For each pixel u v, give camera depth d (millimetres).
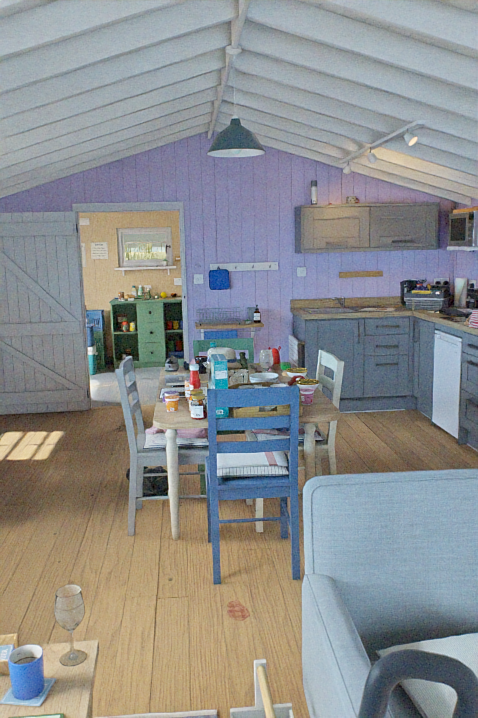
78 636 2593
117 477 4372
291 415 2852
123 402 3357
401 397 5888
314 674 1679
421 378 5611
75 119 3953
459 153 4174
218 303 6144
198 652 2471
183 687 2278
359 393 5782
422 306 5749
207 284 6103
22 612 2774
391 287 6249
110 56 2791
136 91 3576
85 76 3168
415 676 664
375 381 5782
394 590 1838
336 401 3422
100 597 2878
